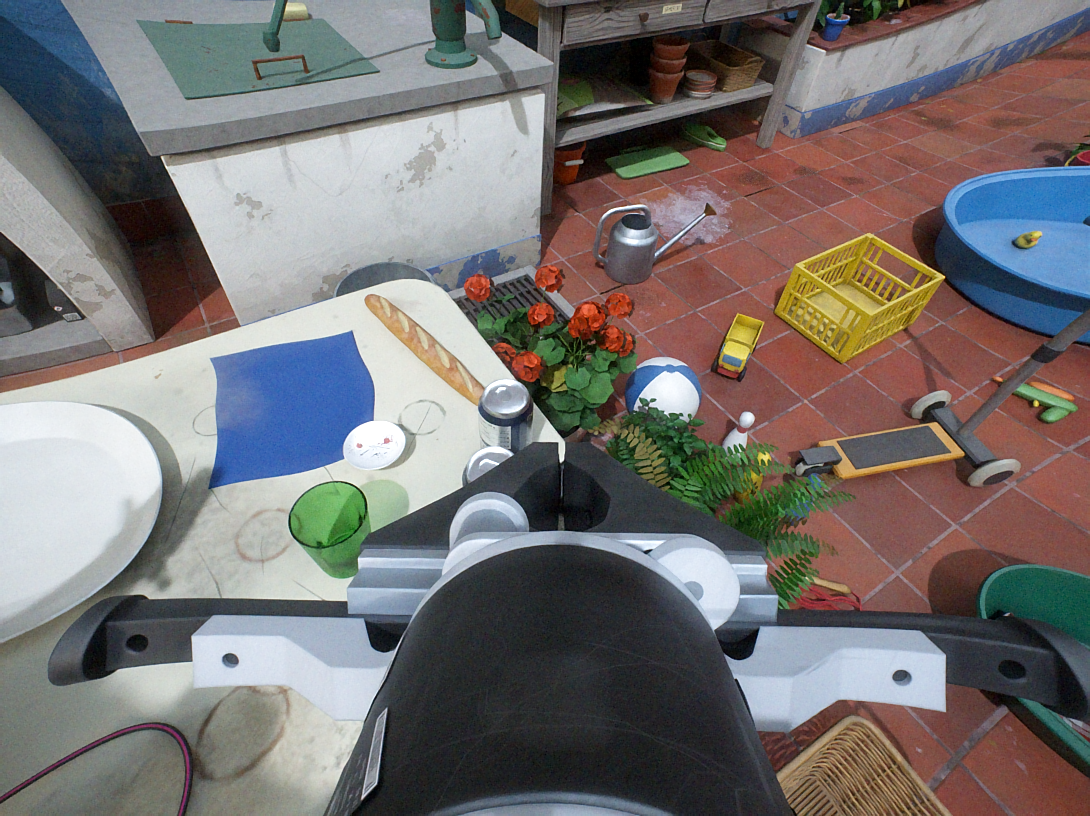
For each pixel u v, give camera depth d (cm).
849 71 298.7
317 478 70.2
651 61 251.5
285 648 10.3
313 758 50.7
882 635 10.4
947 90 364.8
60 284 158.9
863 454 156.0
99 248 164.8
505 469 16.8
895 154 302.8
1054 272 230.7
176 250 215.2
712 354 190.8
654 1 206.0
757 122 322.8
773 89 282.1
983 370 191.6
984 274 207.7
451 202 181.3
